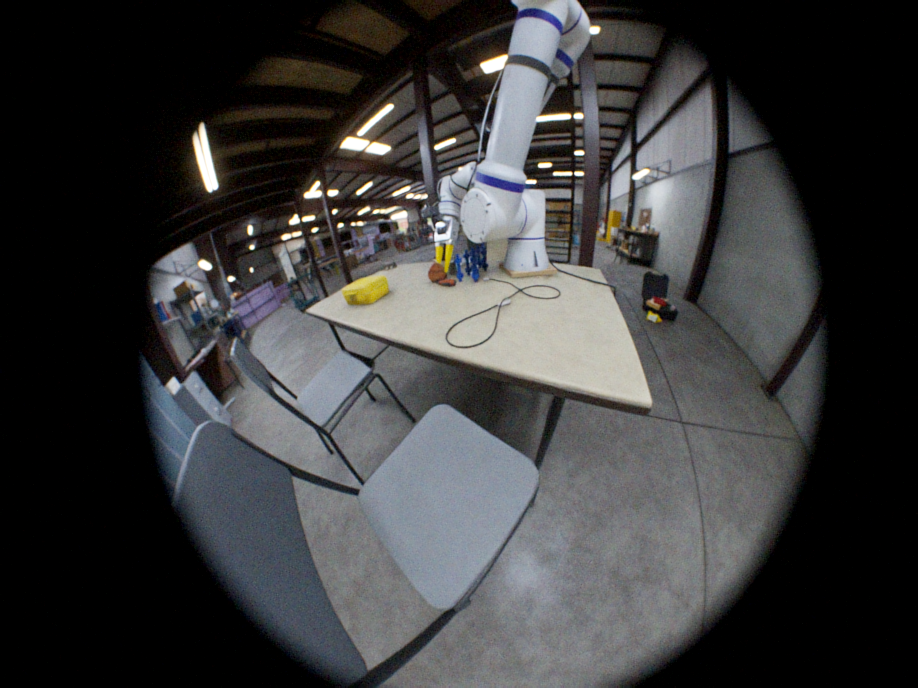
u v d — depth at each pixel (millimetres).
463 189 533
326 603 69
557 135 6386
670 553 306
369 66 561
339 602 268
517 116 275
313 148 1328
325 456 830
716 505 329
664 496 501
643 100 2299
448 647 217
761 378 651
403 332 417
